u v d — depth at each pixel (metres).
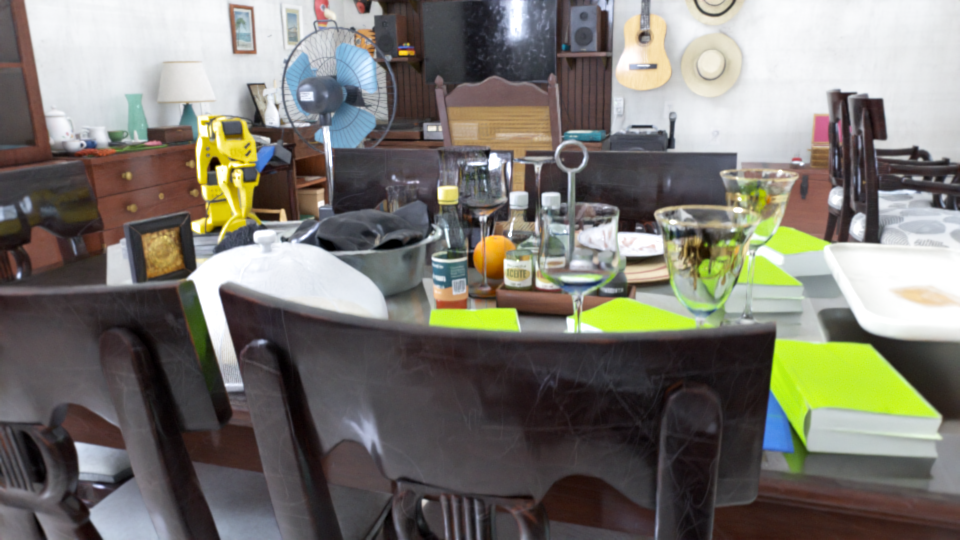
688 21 4.784
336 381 0.585
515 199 1.051
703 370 0.510
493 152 1.681
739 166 4.920
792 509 0.684
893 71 4.509
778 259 1.238
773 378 0.781
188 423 0.703
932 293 0.949
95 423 0.932
